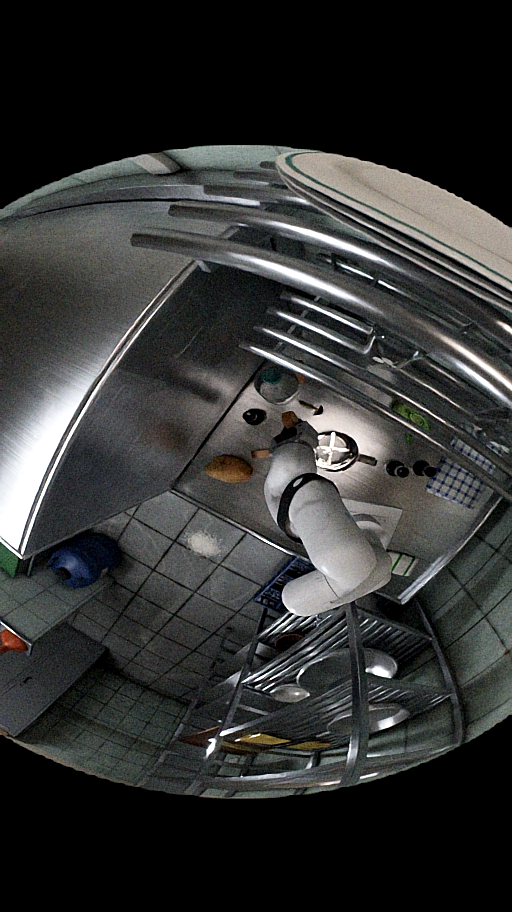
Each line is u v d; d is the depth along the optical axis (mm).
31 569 1739
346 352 830
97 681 2165
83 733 1354
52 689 1509
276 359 411
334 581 459
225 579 1979
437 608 1045
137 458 577
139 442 536
